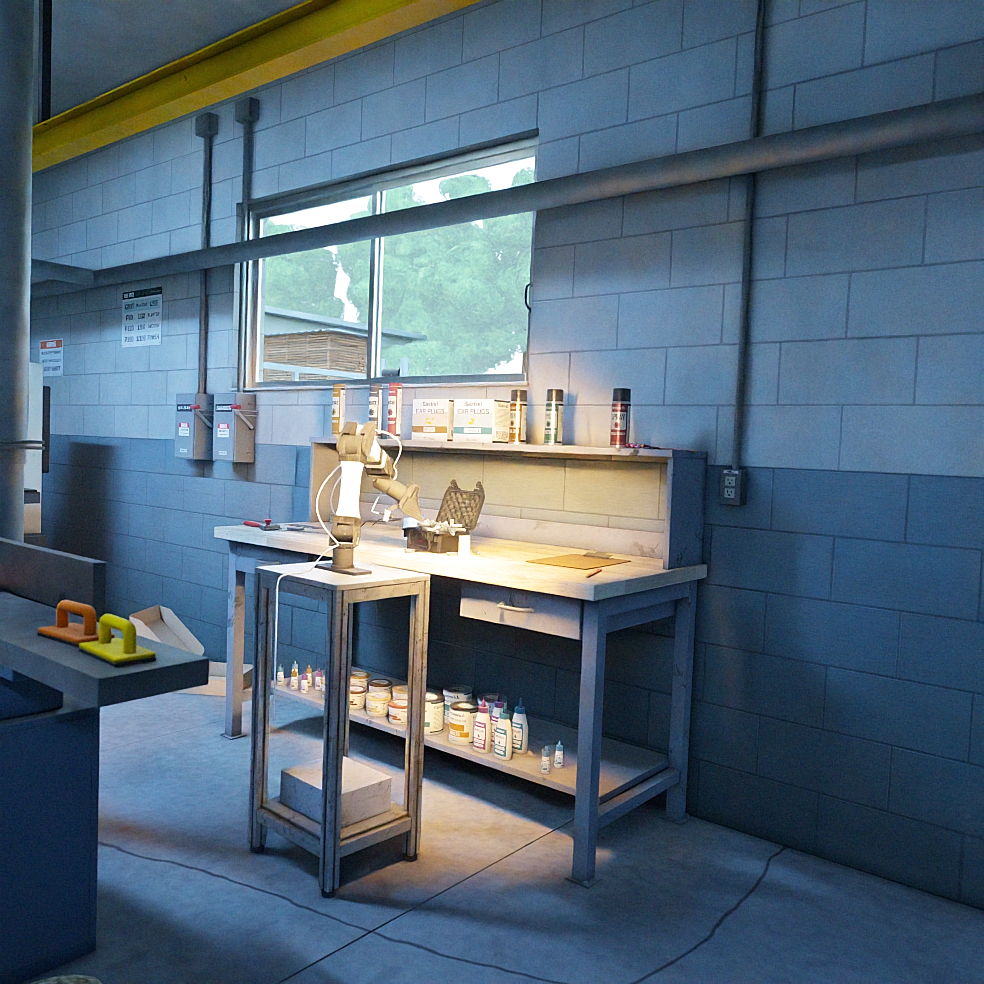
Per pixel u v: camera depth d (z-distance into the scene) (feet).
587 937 7.289
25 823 6.342
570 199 10.265
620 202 10.301
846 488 8.705
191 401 15.399
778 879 8.426
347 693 9.237
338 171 13.461
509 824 9.418
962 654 8.066
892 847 8.477
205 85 9.713
